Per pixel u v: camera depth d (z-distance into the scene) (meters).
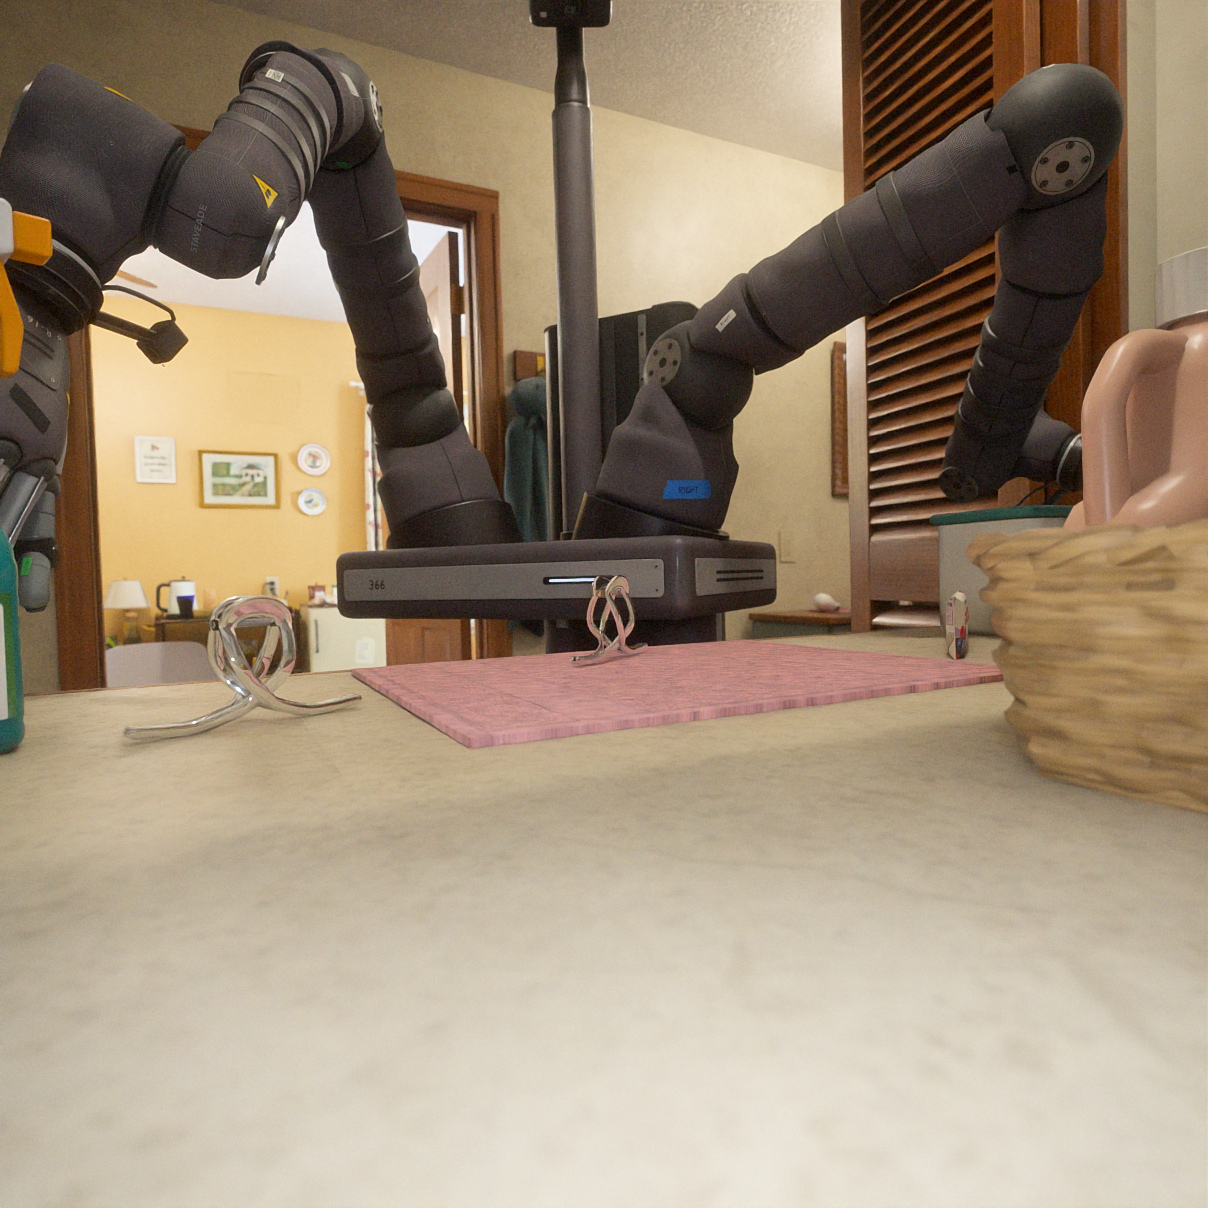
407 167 2.233
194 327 4.686
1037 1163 0.086
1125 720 0.213
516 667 0.533
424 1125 0.095
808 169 2.885
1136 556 0.199
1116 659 0.213
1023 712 0.241
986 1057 0.105
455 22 2.105
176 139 0.457
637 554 0.748
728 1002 0.120
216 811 0.229
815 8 2.089
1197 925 0.141
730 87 2.420
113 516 4.514
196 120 1.995
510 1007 0.120
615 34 2.169
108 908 0.162
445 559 0.855
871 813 0.211
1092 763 0.224
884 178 0.671
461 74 2.299
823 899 0.157
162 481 4.608
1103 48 1.098
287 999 0.125
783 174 2.834
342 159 0.758
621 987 0.125
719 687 0.417
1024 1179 0.084
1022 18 1.044
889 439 1.324
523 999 0.123
